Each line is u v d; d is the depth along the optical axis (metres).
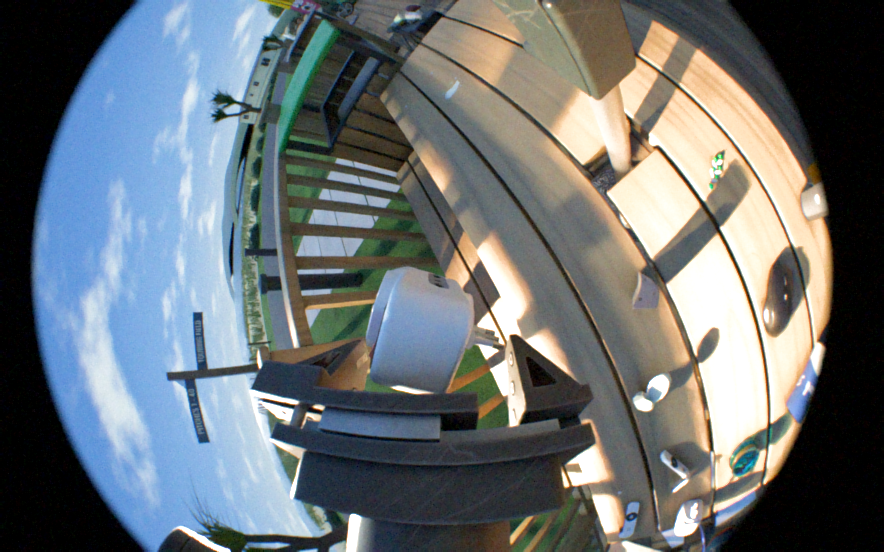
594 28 0.076
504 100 0.430
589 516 0.645
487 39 0.434
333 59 1.754
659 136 0.234
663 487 0.182
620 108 0.166
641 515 0.188
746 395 0.113
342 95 1.075
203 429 1.641
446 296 0.105
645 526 0.167
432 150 0.580
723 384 0.157
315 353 0.534
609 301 0.321
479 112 0.476
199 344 2.167
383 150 1.033
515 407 0.105
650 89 0.222
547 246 0.410
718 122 0.145
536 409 0.086
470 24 0.474
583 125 0.326
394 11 2.005
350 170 1.091
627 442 0.266
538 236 0.409
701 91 0.148
